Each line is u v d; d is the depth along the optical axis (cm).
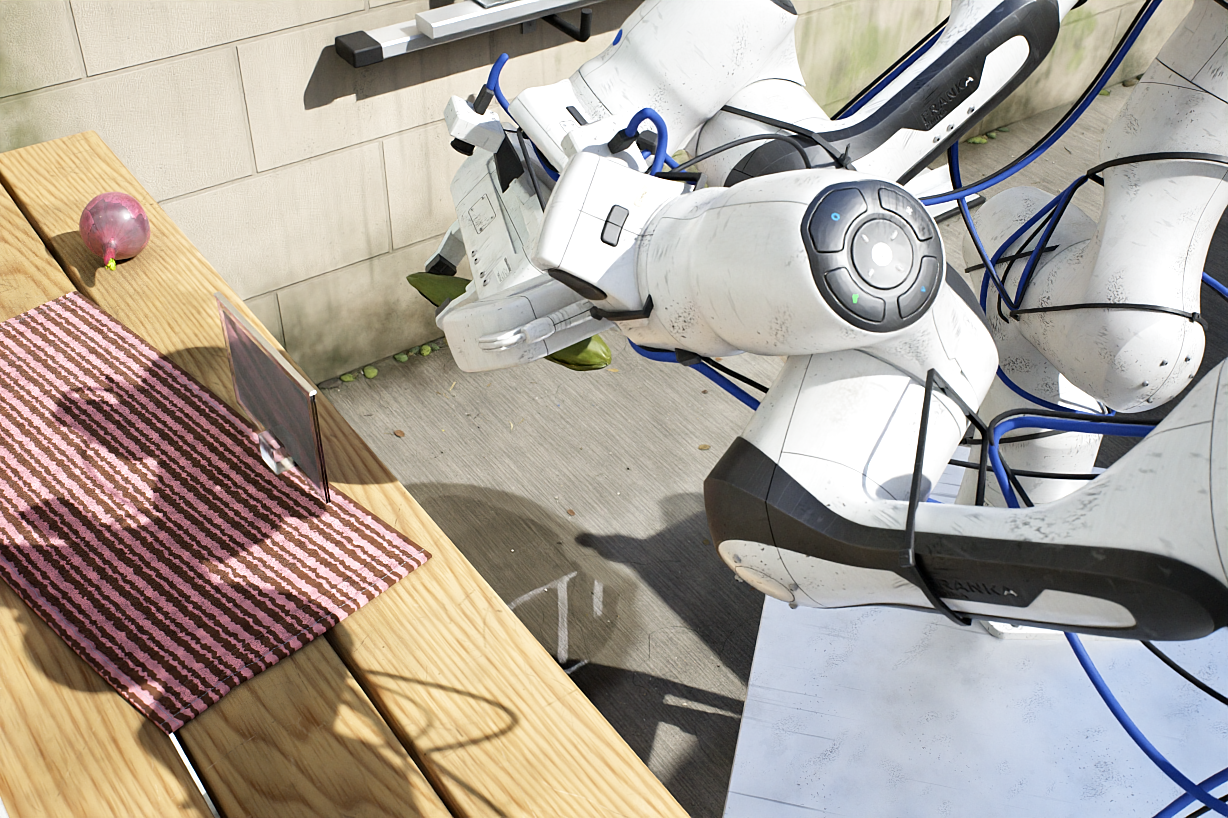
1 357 133.6
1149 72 108.2
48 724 99.9
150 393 129.6
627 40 91.0
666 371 256.5
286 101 217.1
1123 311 107.1
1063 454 121.0
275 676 103.8
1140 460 53.7
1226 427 51.4
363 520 116.6
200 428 125.7
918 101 89.3
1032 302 113.9
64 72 194.1
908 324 60.8
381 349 255.8
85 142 168.6
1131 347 106.2
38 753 97.9
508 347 73.0
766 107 92.9
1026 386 121.3
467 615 108.9
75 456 122.4
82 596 109.2
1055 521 55.3
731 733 191.6
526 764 97.9
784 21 90.3
